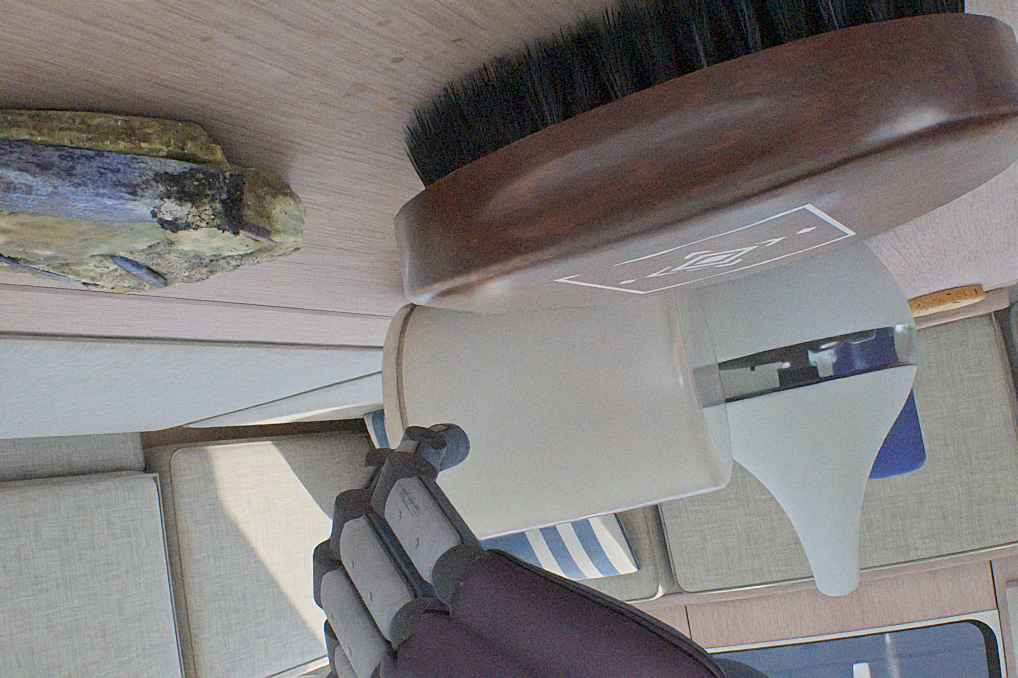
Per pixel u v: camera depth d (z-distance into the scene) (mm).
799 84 122
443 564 173
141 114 146
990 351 1343
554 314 292
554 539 1568
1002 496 1341
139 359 767
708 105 128
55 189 131
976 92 118
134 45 124
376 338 415
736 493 1540
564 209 141
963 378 1361
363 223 235
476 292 162
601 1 140
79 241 161
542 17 142
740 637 1677
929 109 118
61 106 136
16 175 126
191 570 1394
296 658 1561
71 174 132
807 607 1619
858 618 1573
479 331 300
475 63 154
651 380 276
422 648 172
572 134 139
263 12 123
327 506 1702
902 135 118
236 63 137
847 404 358
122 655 1243
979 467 1356
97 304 259
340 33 134
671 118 130
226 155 172
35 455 1227
